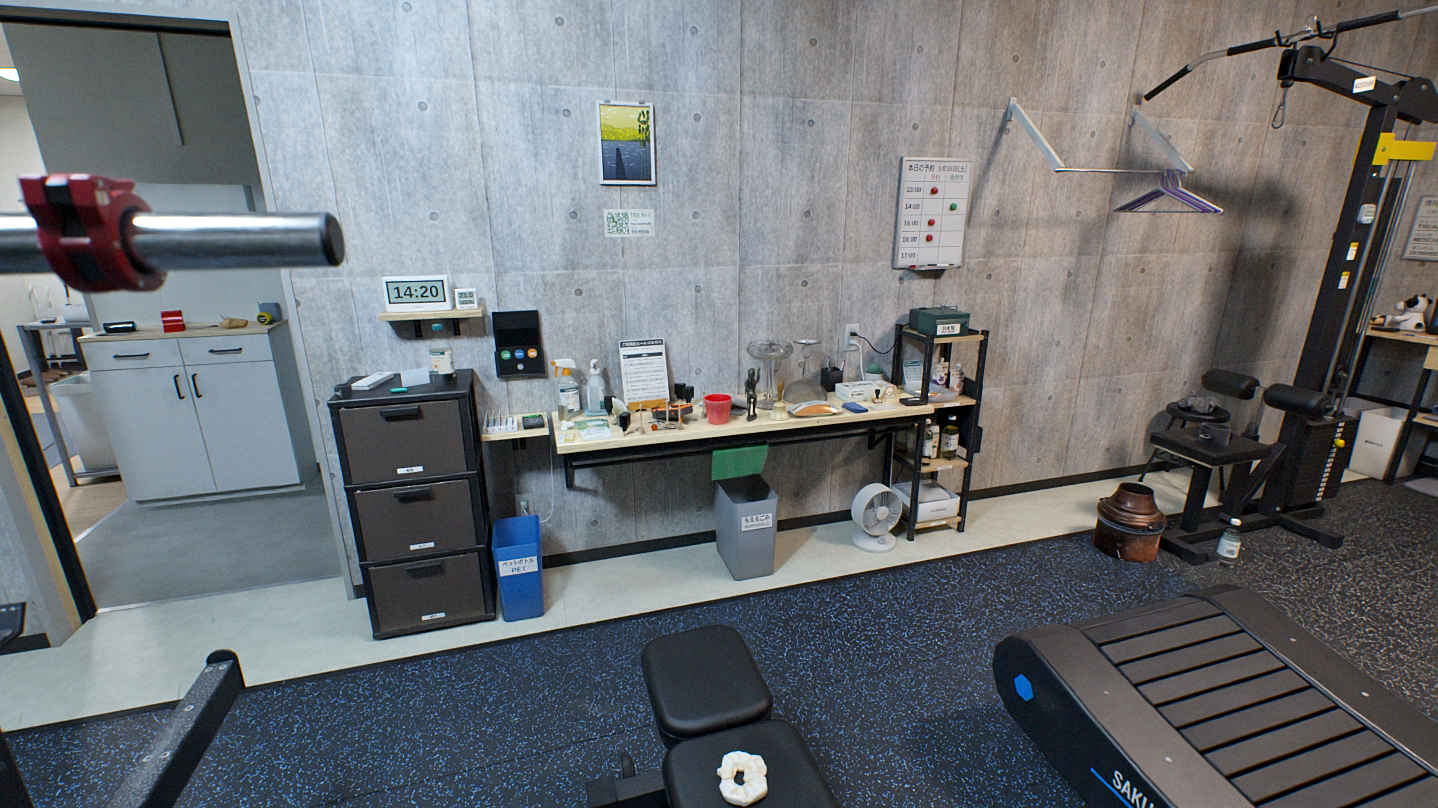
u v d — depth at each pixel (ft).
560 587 8.353
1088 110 9.328
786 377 9.082
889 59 8.214
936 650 7.165
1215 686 5.204
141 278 1.721
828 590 8.286
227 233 1.728
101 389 9.792
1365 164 8.337
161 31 6.386
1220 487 11.218
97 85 9.513
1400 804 4.358
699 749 4.029
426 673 6.814
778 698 6.466
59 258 1.593
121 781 5.533
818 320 8.977
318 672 6.829
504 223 7.393
